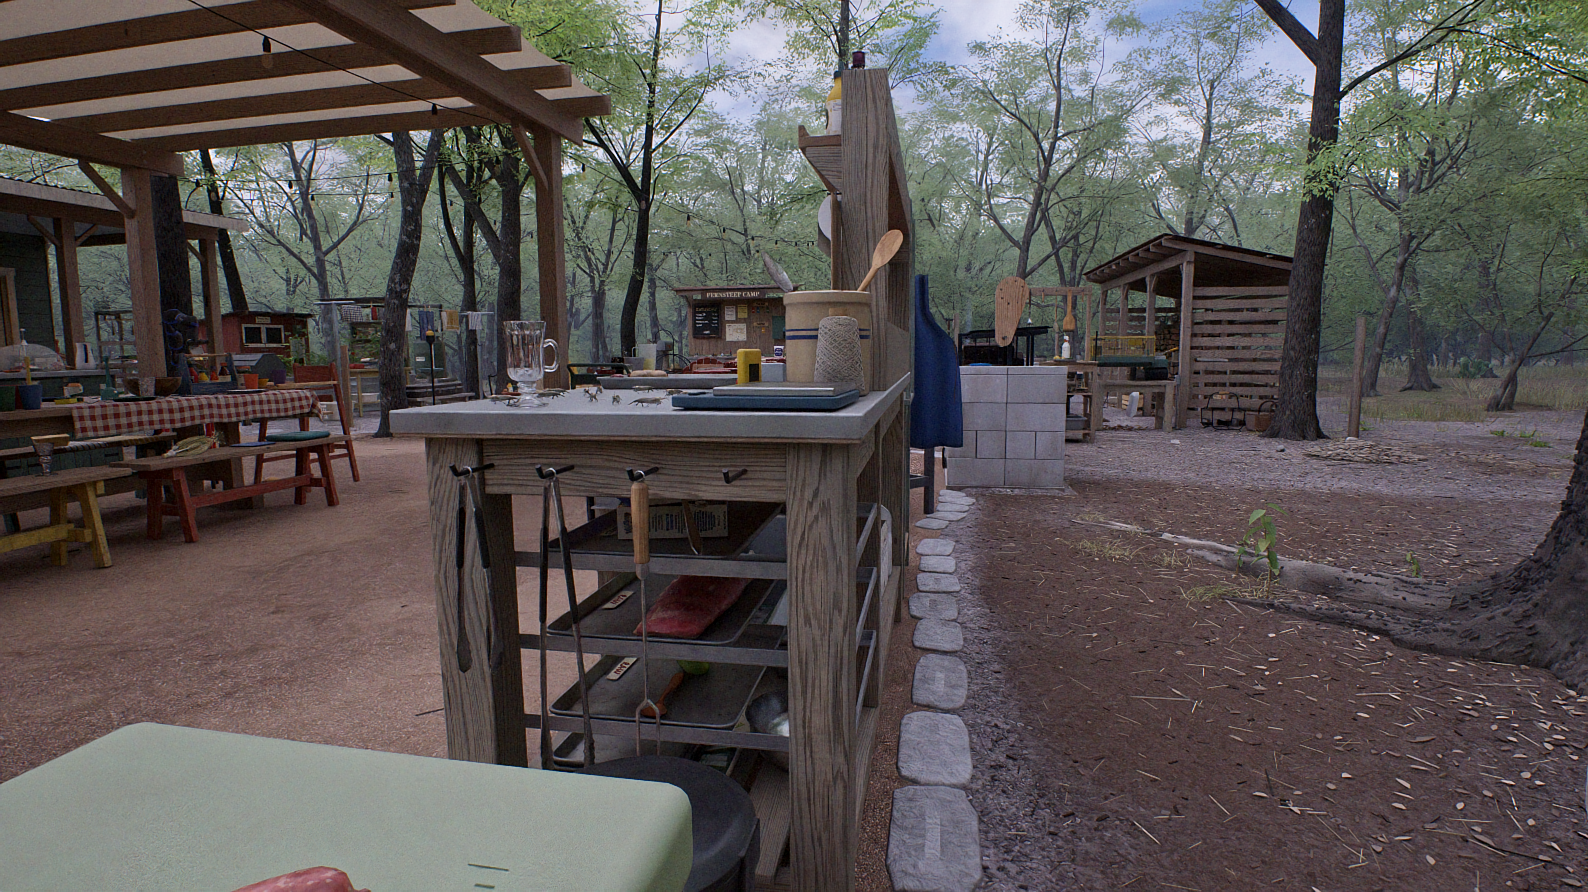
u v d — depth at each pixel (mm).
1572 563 2294
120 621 2763
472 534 1132
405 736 1943
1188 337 9314
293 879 303
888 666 2379
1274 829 1528
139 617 2809
